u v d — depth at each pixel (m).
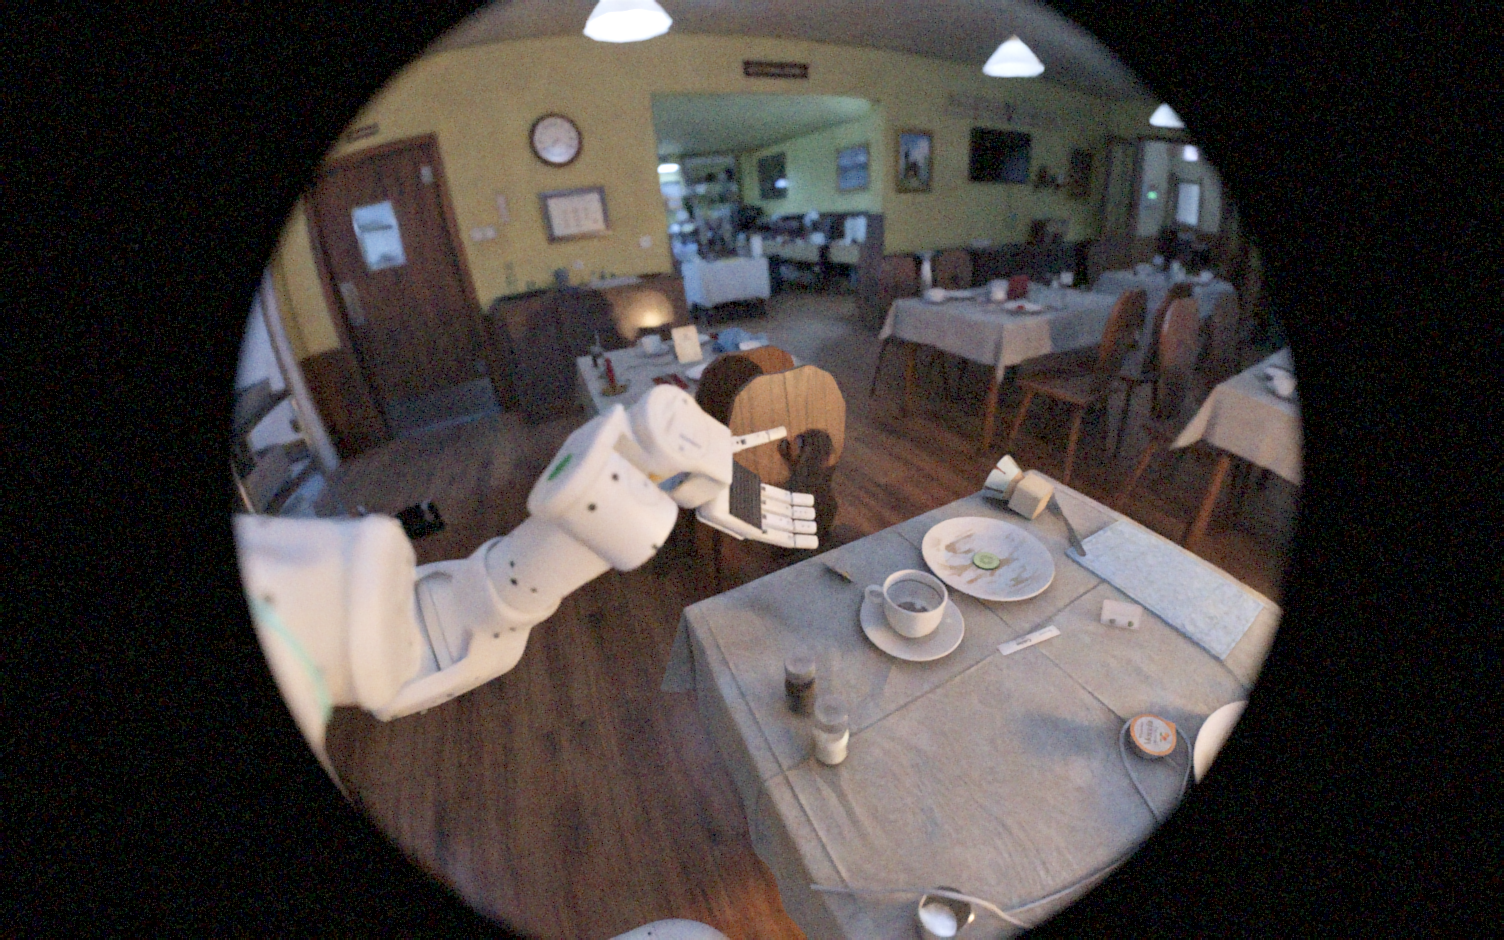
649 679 1.469
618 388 1.688
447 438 3.377
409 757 1.222
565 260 3.515
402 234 3.008
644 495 0.377
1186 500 2.038
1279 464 1.209
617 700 1.405
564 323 3.250
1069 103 4.924
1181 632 0.589
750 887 0.943
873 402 3.353
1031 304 2.417
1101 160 5.523
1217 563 1.654
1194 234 10.234
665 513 0.389
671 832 1.060
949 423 2.959
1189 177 9.775
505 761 1.229
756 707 0.571
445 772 1.189
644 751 1.255
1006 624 0.649
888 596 0.666
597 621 1.703
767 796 0.483
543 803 1.124
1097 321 2.437
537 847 1.022
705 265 5.548
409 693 0.379
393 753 1.228
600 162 3.329
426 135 2.747
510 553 0.385
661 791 1.153
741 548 2.018
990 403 2.408
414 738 1.281
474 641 0.400
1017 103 4.631
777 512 0.585
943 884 0.381
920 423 2.989
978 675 0.582
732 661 0.635
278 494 1.711
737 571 1.892
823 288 7.507
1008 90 4.516
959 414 3.068
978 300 2.664
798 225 8.686
